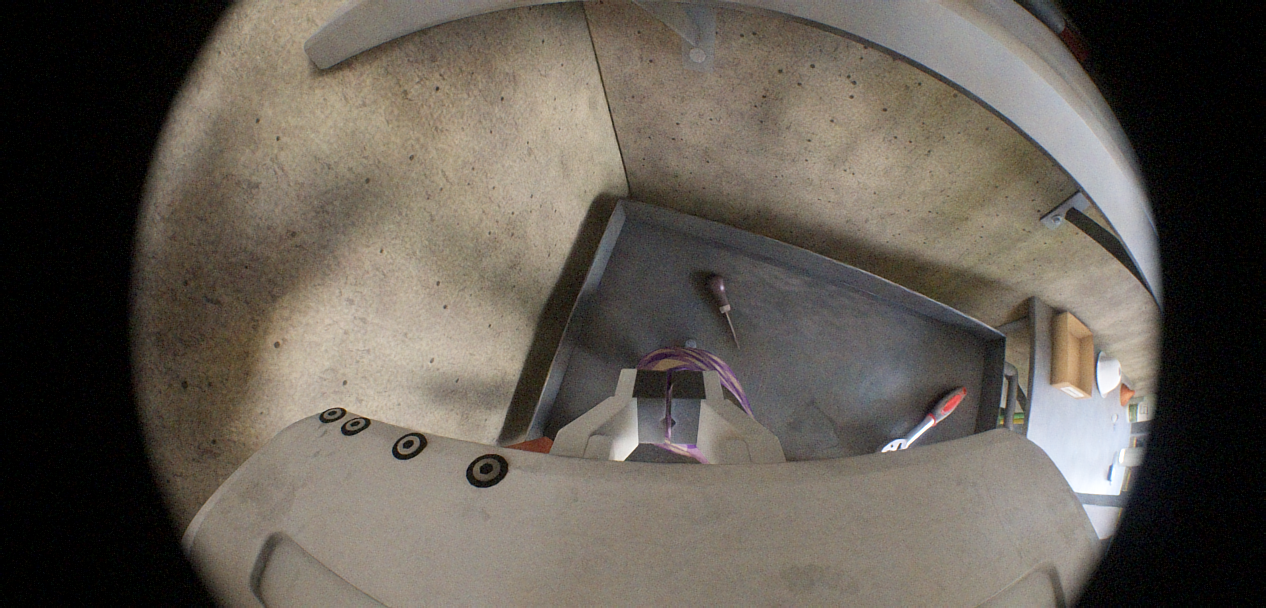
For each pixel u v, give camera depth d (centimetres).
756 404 47.9
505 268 37.3
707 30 28.4
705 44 30.3
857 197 44.9
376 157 16.8
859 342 48.2
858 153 36.9
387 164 18.0
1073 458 26.4
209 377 7.6
